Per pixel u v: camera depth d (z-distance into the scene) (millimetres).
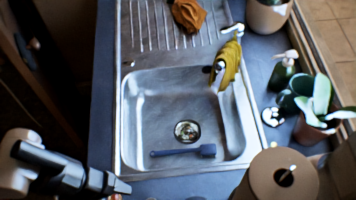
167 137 1149
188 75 1172
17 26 1483
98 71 1119
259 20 1106
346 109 770
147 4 1316
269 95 1043
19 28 1520
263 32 1156
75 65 1878
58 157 557
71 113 2059
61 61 2212
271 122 973
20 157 506
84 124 2034
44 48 2093
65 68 2283
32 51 1607
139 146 1126
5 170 513
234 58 1010
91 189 626
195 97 1240
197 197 844
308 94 983
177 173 898
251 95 1040
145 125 1178
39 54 1946
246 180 615
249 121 994
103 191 640
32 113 2091
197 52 1161
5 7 1380
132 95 1191
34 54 1631
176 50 1170
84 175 635
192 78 1190
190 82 1209
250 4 1100
